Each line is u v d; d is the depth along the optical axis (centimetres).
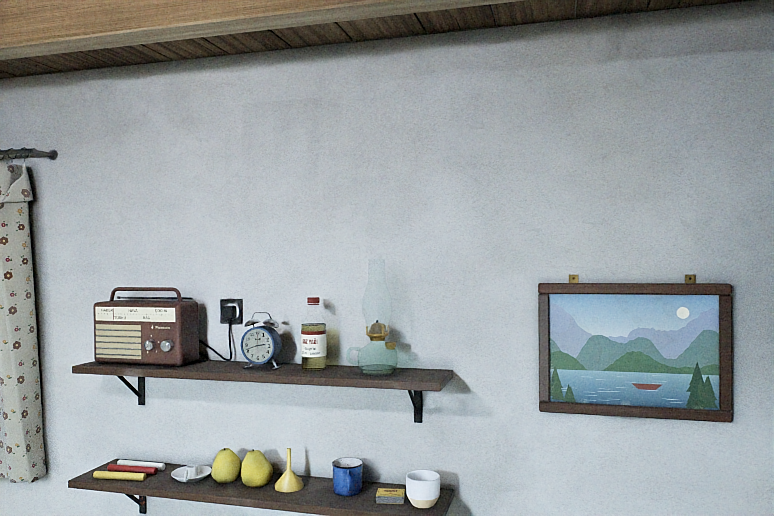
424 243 176.6
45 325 211.3
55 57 193.8
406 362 178.2
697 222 158.0
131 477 183.1
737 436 155.9
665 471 160.4
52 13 140.6
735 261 155.8
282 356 188.4
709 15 156.9
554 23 166.8
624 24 162.2
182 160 196.9
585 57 164.8
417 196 177.0
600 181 164.0
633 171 161.9
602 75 163.7
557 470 167.5
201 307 195.5
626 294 161.5
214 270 194.2
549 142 167.4
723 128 156.2
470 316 173.3
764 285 154.1
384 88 179.3
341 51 182.7
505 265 170.7
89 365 186.6
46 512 211.8
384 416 180.1
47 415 211.4
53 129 209.8
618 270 163.0
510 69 169.9
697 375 157.2
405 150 177.8
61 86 208.8
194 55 192.5
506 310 170.7
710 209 157.2
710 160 157.1
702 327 156.8
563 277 166.7
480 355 172.7
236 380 171.4
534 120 168.3
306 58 185.6
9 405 200.0
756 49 154.2
